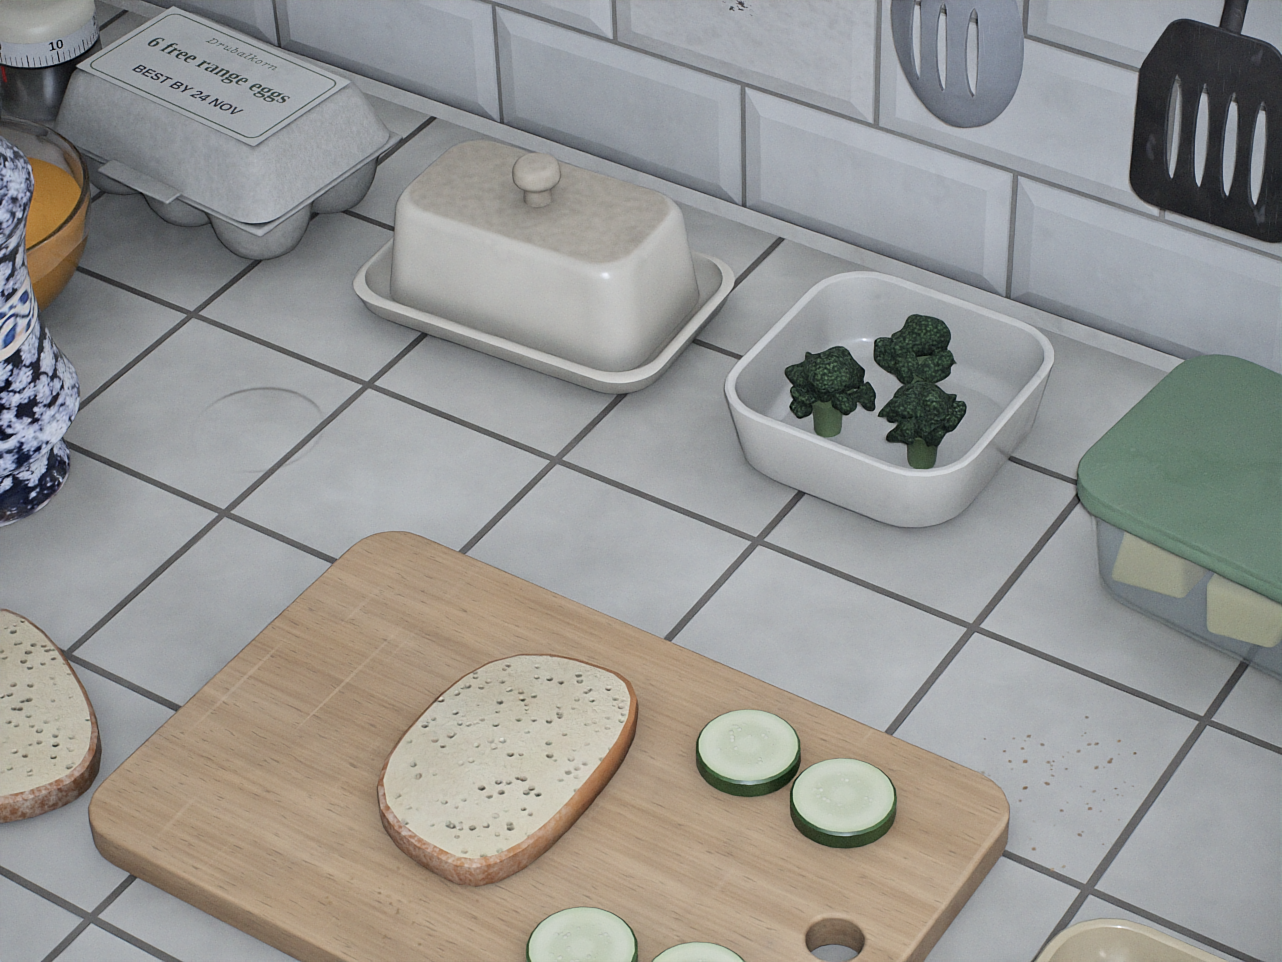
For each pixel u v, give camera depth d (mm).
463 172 1422
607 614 1273
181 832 1159
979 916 1137
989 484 1331
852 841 1139
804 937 1110
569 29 1492
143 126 1460
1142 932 1098
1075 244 1383
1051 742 1207
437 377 1402
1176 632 1254
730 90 1452
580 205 1398
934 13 1286
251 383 1403
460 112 1565
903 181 1419
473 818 1141
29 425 1299
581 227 1385
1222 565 1196
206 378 1407
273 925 1124
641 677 1218
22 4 1554
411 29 1551
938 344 1345
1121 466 1238
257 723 1204
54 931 1145
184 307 1450
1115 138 1333
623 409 1379
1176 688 1228
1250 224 1261
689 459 1350
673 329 1415
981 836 1145
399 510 1329
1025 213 1390
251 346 1425
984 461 1299
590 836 1151
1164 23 1283
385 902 1128
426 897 1130
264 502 1336
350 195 1488
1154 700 1224
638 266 1370
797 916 1117
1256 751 1200
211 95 1462
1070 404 1372
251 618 1278
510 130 1551
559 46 1498
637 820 1157
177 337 1432
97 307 1452
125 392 1400
